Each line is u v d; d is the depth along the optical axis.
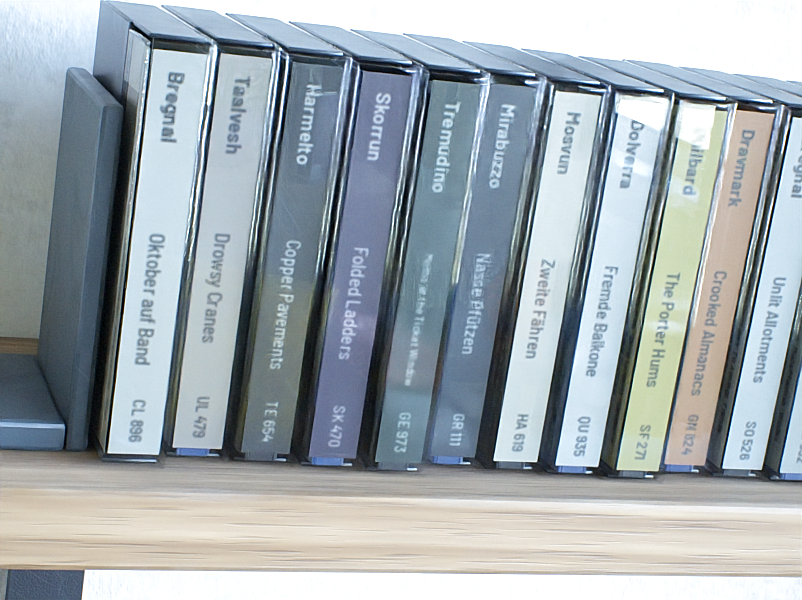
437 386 0.489
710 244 0.502
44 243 0.557
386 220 0.466
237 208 0.456
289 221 0.460
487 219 0.479
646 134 0.482
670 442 0.516
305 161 0.456
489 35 0.584
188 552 0.454
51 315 0.494
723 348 0.513
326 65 0.467
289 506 0.459
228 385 0.469
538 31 0.588
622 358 0.505
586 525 0.489
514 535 0.483
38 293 0.561
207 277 0.459
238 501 0.455
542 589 0.649
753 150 0.498
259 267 0.464
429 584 0.634
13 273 0.557
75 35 0.542
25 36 0.538
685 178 0.487
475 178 0.474
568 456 0.502
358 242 0.465
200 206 0.454
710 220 0.501
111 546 0.447
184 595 0.606
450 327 0.485
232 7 0.555
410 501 0.470
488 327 0.488
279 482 0.466
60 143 0.497
